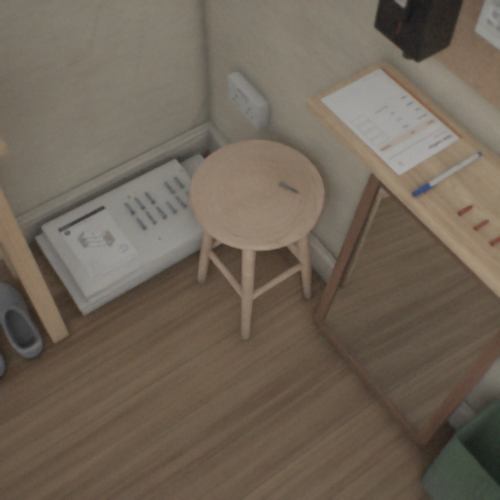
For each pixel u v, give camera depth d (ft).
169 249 6.458
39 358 6.116
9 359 6.105
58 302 6.426
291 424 5.835
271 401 5.942
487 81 3.614
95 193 6.823
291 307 6.447
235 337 6.266
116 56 5.842
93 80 5.874
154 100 6.493
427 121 3.998
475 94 3.791
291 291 6.540
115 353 6.157
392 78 4.187
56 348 6.171
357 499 5.510
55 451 5.670
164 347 6.198
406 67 4.164
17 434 5.741
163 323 6.329
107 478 5.560
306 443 5.749
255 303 6.462
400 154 3.856
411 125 3.978
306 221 5.171
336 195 5.694
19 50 5.229
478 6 3.419
